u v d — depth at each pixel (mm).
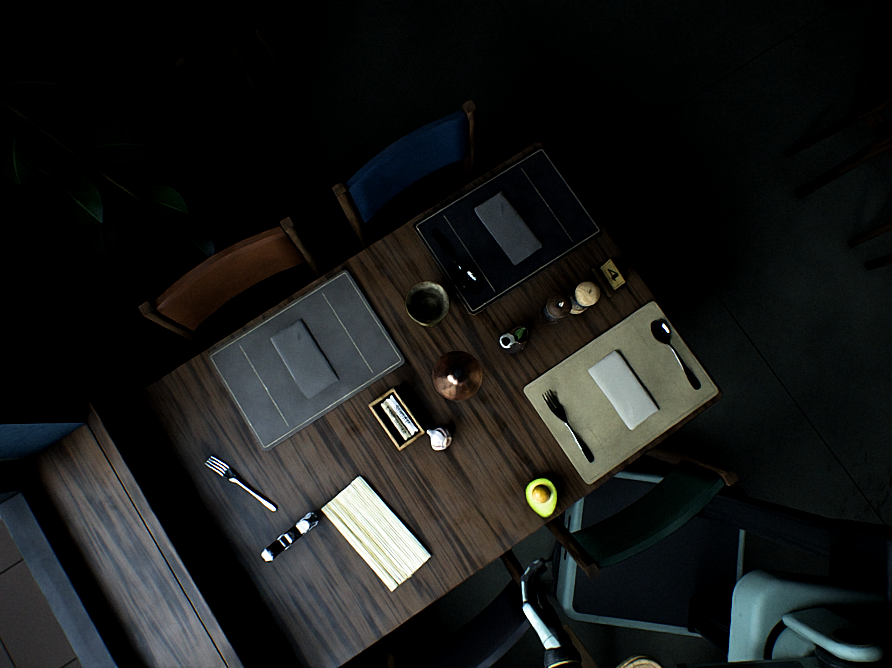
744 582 1004
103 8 1653
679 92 2208
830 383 2050
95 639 1030
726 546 1707
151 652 1068
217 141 2148
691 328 2071
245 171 2132
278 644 1289
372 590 1212
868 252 2125
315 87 2186
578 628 1914
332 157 2145
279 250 1270
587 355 1288
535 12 2248
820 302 2094
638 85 2209
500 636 1120
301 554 1220
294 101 2176
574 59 2221
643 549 1135
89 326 1379
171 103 2168
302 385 1262
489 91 2195
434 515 1237
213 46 1910
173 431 1254
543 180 1348
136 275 1908
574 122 2182
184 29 2214
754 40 2246
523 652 1900
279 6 2235
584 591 1682
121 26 1645
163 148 1294
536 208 1337
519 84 2202
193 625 1076
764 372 2052
